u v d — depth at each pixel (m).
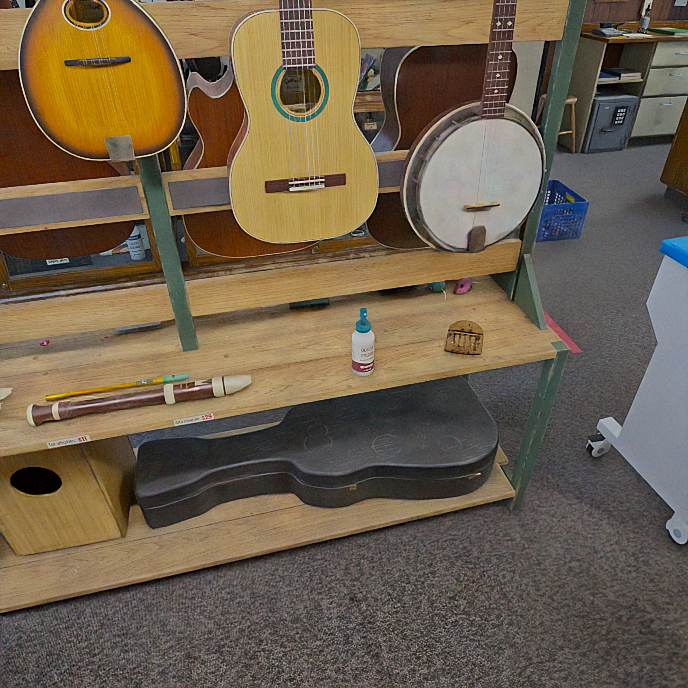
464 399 1.768
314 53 0.924
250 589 1.524
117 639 1.414
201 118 1.123
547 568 1.565
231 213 1.278
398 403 1.756
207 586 1.532
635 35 4.212
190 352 1.343
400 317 1.459
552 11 1.084
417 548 1.624
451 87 1.197
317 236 1.121
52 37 0.830
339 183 1.067
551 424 2.036
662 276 1.484
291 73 1.012
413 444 1.612
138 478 1.518
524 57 3.276
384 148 1.299
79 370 1.290
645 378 1.614
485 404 2.129
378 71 2.933
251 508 1.628
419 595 1.505
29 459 1.292
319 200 1.079
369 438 1.633
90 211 1.084
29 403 1.197
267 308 1.502
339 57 0.943
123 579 1.446
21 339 1.215
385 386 1.254
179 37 0.953
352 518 1.596
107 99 0.895
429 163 1.083
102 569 1.470
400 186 1.150
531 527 1.676
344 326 1.427
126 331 1.411
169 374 1.274
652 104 4.541
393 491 1.622
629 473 1.842
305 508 1.626
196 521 1.592
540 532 1.662
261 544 1.529
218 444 1.619
